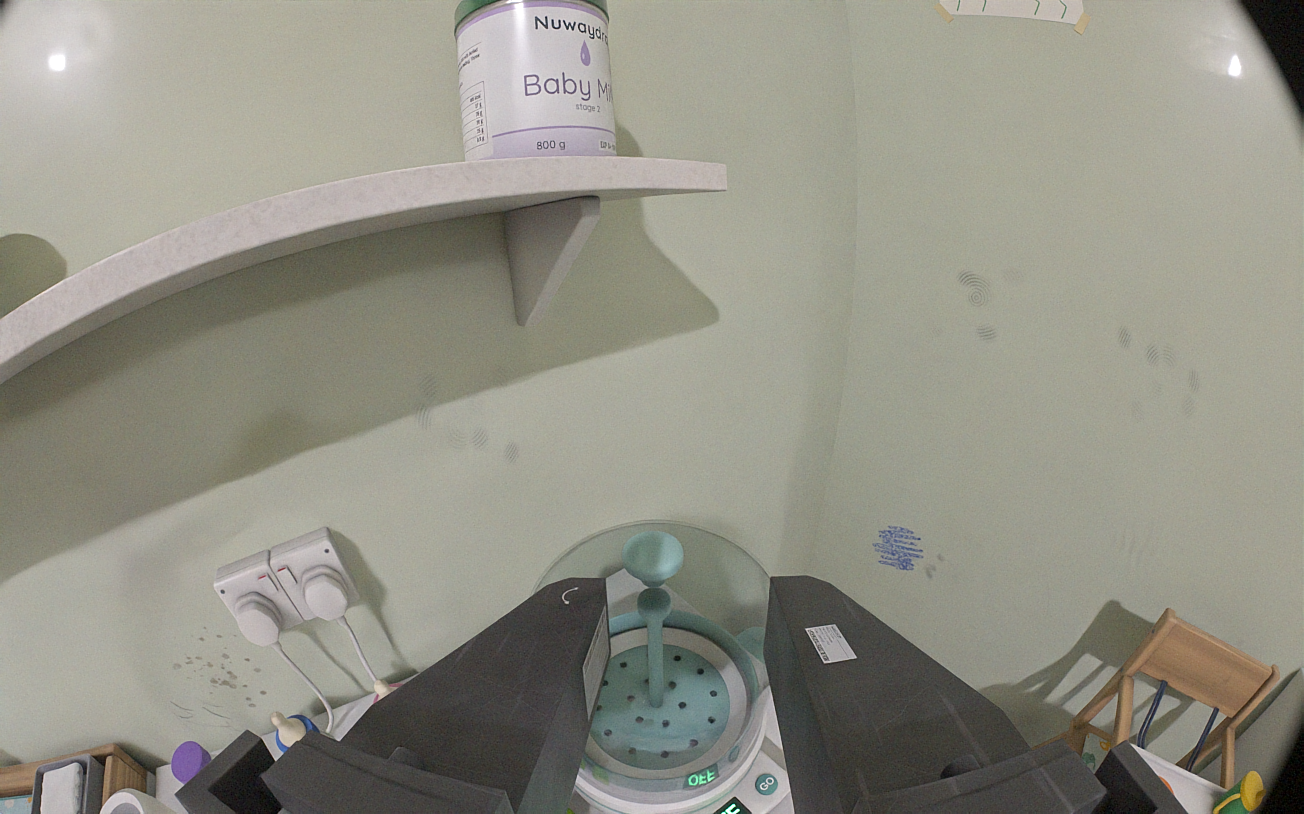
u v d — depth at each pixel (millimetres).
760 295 688
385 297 365
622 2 377
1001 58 417
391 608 464
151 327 230
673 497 715
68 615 187
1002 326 631
